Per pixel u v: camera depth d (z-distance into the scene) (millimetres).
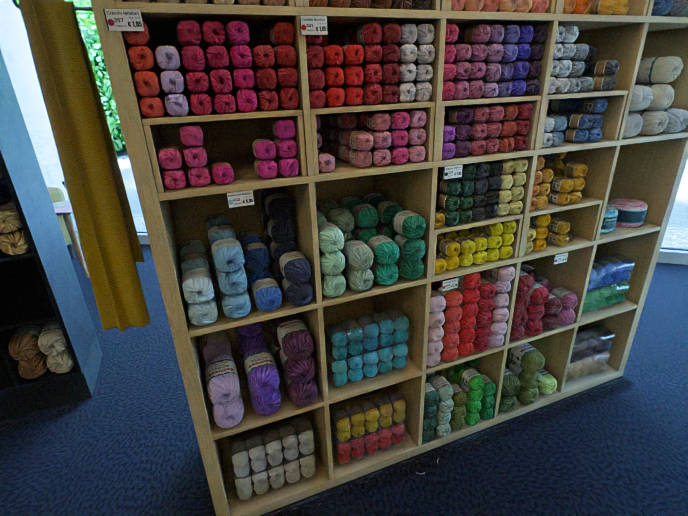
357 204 1317
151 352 2174
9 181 1454
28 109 4293
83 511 1370
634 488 1384
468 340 1405
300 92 916
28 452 1600
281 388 1324
